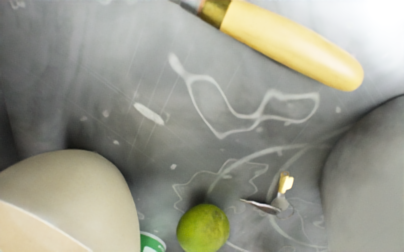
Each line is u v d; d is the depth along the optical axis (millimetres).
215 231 259
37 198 169
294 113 216
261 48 165
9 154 311
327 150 232
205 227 257
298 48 156
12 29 209
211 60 202
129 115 245
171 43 199
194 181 283
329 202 210
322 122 216
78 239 166
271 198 280
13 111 270
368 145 181
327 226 211
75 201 185
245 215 304
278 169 254
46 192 176
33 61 226
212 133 242
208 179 278
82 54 215
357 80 160
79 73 227
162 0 180
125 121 250
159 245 361
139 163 281
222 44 193
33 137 289
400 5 148
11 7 196
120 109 243
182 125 242
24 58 226
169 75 215
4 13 200
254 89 210
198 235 256
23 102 259
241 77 206
